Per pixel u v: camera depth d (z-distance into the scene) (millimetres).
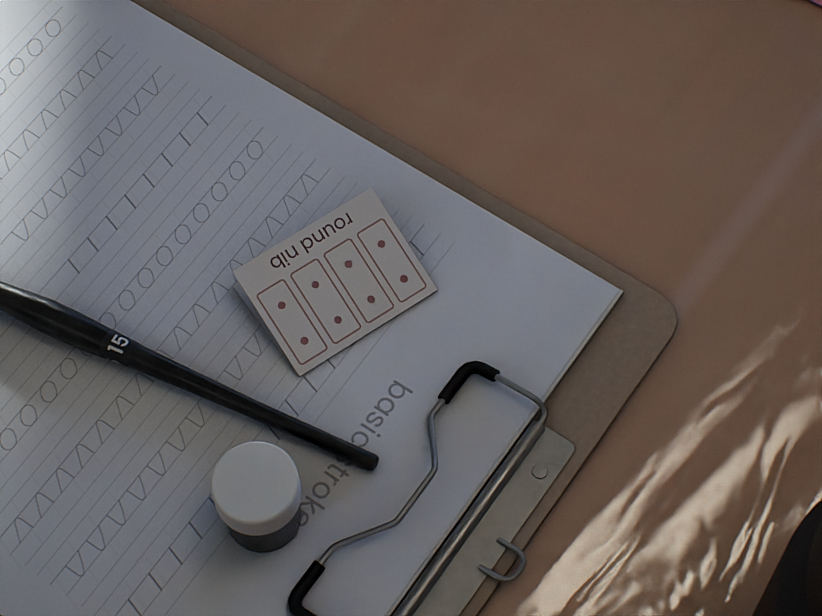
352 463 639
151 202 689
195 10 736
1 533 630
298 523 623
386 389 651
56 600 618
